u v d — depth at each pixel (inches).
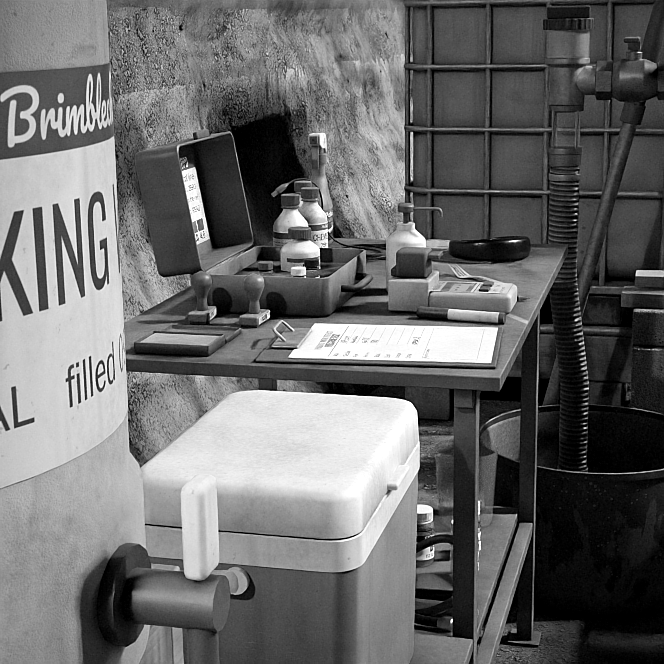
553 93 110.15
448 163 156.58
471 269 95.67
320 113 204.59
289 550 54.59
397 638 64.03
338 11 222.28
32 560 22.76
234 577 55.00
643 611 109.16
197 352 72.23
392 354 71.20
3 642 22.39
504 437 120.63
